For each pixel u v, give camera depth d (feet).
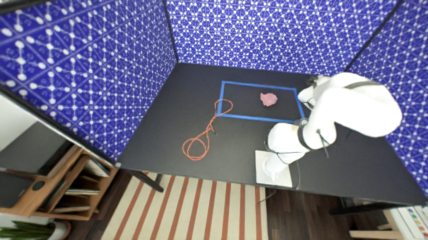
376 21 3.581
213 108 3.726
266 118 3.563
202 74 4.700
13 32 1.297
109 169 4.692
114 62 2.451
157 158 2.809
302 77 4.779
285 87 4.397
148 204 4.526
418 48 2.849
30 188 2.855
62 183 3.281
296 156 1.940
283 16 3.738
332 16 3.613
